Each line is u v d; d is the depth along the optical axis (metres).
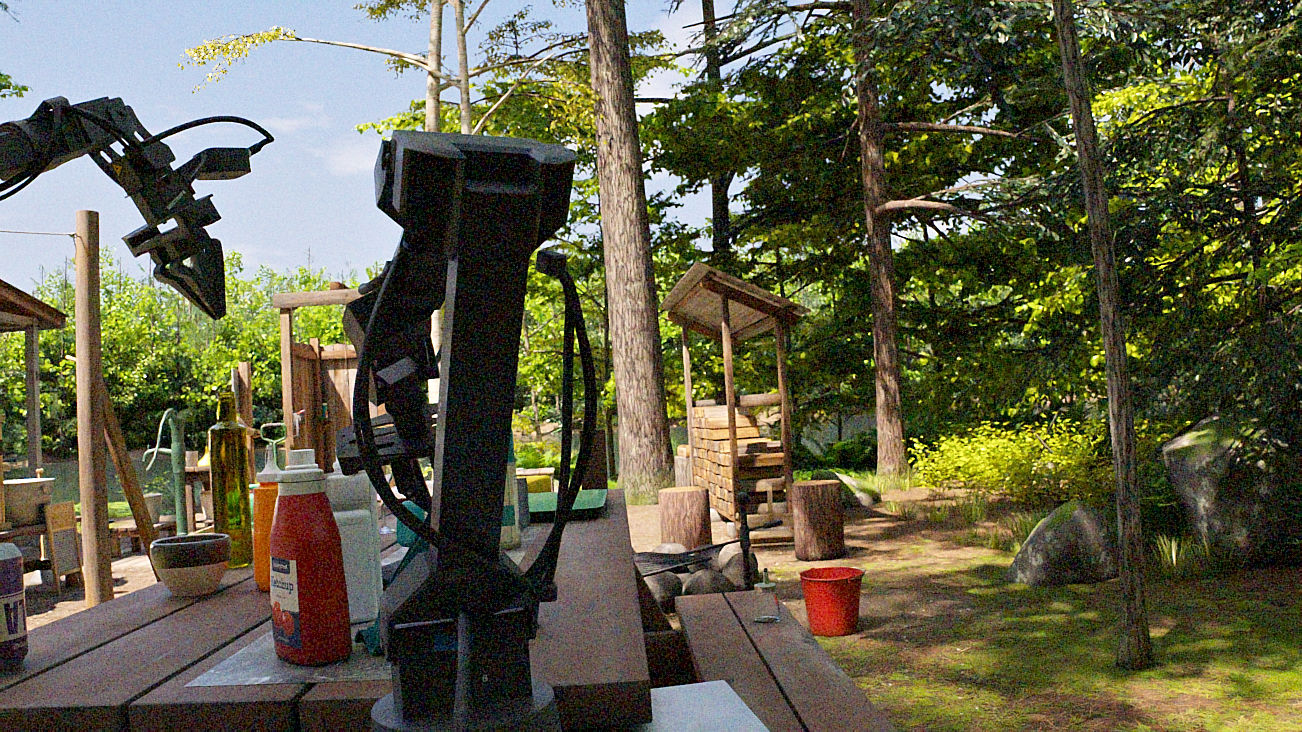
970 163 13.386
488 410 0.506
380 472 0.498
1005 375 11.026
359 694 0.686
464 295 0.471
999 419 11.527
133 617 1.003
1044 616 3.514
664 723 0.739
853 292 12.303
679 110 10.815
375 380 0.757
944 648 3.201
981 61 5.526
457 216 0.451
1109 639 3.095
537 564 0.557
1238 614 3.231
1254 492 3.967
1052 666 2.863
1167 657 2.823
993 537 5.220
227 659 0.801
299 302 8.261
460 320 0.476
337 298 8.306
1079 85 2.865
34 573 5.681
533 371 11.223
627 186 9.405
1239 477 4.015
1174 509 4.347
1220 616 3.229
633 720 0.696
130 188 0.792
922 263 12.177
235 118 0.839
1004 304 13.513
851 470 11.490
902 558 5.081
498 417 0.511
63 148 0.713
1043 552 4.033
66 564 5.318
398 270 0.565
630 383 9.314
